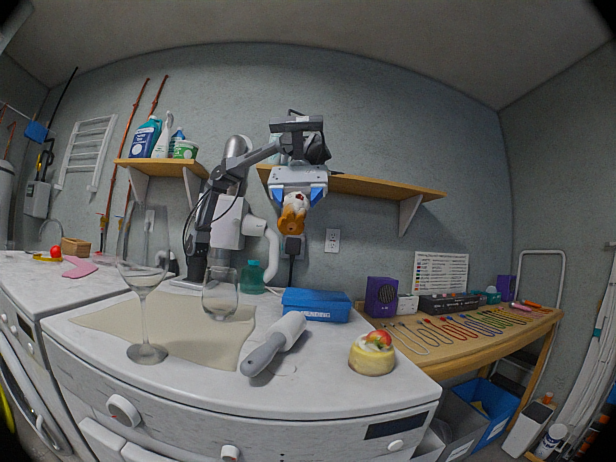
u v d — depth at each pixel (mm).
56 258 438
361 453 191
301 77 1112
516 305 770
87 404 150
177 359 250
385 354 280
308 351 353
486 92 1135
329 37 1051
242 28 983
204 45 1076
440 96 1215
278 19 924
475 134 1223
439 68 1099
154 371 202
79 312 254
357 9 804
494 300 932
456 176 1162
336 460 187
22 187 801
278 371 277
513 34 532
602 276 356
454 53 917
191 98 1037
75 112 933
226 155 923
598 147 374
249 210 1020
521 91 926
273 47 1117
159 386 179
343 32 995
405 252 1081
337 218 1059
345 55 1161
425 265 1029
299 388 239
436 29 790
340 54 1158
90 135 944
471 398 929
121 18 626
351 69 1153
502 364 987
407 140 1142
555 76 568
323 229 1048
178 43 1025
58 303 236
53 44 438
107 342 216
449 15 654
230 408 186
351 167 1089
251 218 752
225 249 899
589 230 504
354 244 1057
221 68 1071
